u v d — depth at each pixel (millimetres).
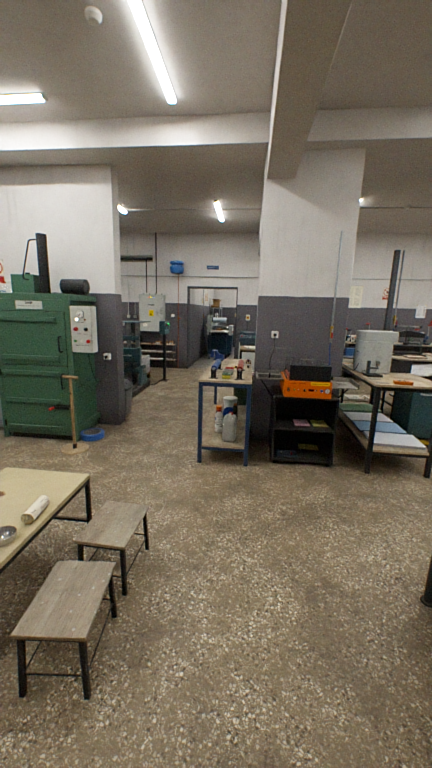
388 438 3348
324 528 2353
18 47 2389
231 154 3390
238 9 2044
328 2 1437
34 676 1364
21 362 3630
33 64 2552
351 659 1464
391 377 3326
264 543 2185
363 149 3196
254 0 1982
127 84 2752
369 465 3156
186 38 2272
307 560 2044
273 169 3126
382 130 3003
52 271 4016
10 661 1419
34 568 1927
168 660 1440
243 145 3201
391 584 1878
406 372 3556
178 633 1561
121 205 5978
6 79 2729
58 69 2599
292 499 2709
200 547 2133
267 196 3380
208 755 1135
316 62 1782
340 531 2325
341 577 1919
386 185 4747
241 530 2309
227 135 3157
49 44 2354
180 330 8493
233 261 7991
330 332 3530
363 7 2009
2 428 4113
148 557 2035
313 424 3385
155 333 8585
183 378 7418
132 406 5184
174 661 1436
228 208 5992
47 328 3512
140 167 3757
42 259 3634
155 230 7797
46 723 1211
